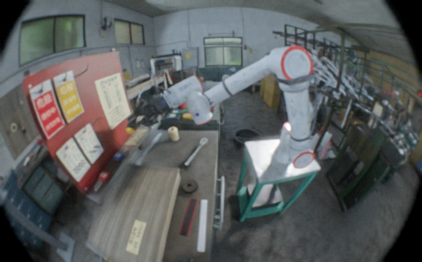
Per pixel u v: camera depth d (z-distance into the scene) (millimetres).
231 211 1077
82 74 254
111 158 419
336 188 924
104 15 1468
